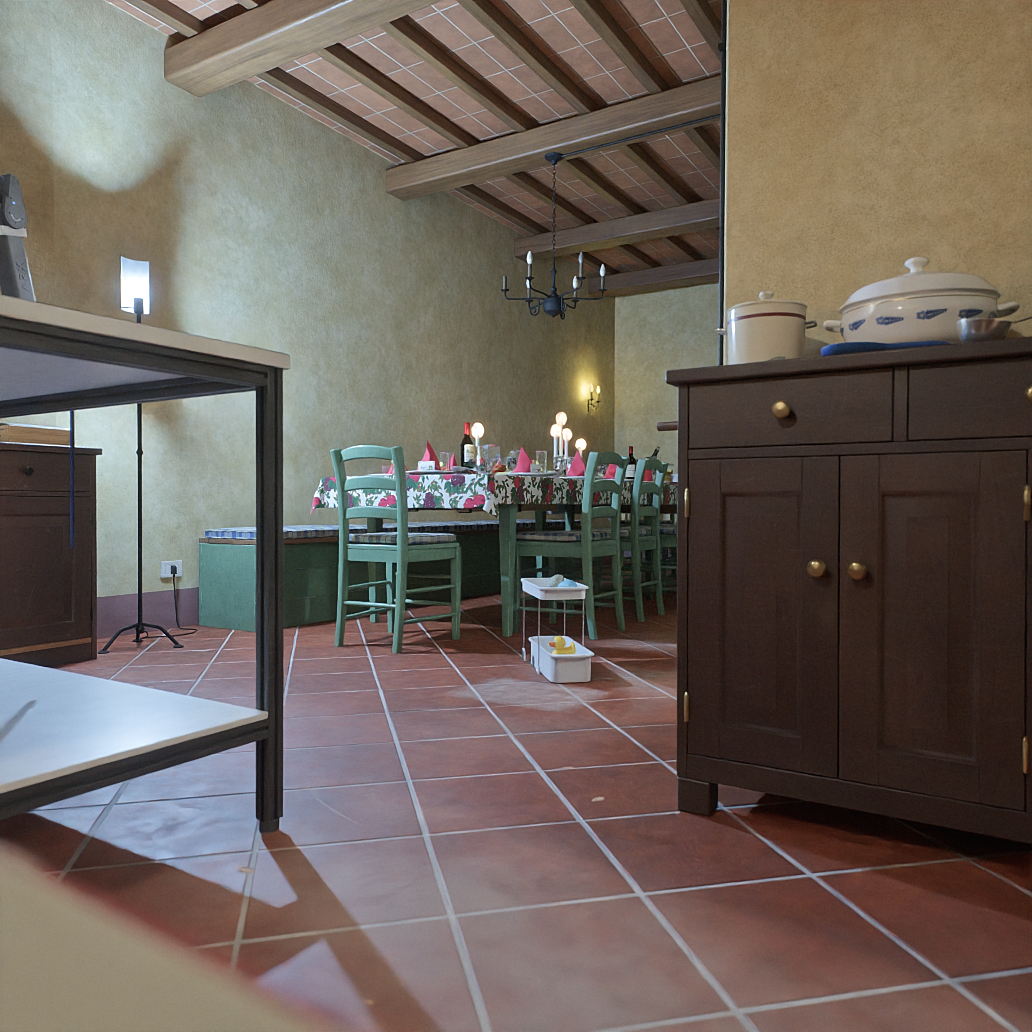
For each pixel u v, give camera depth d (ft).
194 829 5.140
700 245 23.817
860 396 4.833
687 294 26.783
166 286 13.296
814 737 4.989
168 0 12.396
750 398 5.173
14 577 9.916
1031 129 5.553
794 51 6.357
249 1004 0.448
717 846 4.892
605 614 15.187
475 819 5.294
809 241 6.306
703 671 5.351
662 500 17.478
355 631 13.101
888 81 6.010
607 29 12.669
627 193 19.859
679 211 19.966
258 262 14.896
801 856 4.762
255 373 4.971
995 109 5.661
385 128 16.480
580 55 13.813
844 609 4.891
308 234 15.940
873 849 4.867
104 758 4.162
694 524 5.373
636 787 5.899
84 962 0.546
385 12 11.409
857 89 6.121
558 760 6.513
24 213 6.216
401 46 13.560
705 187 19.494
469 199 20.259
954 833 5.116
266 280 15.056
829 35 6.222
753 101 6.524
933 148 5.859
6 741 4.433
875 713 4.807
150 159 13.048
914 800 4.705
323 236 16.284
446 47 13.583
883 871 4.578
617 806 5.527
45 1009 0.575
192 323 13.715
